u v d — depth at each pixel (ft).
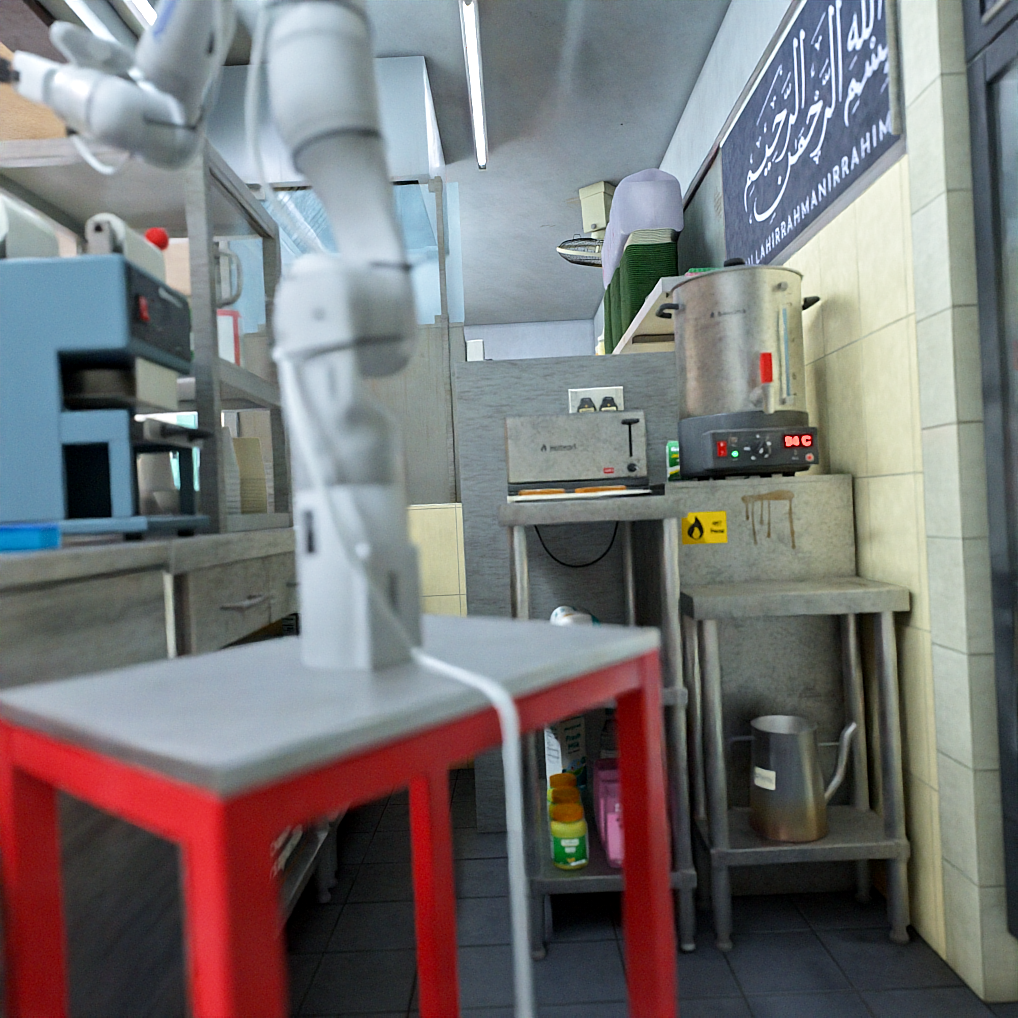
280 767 1.358
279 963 1.342
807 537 5.777
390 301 2.091
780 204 7.124
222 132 8.911
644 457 6.001
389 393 9.013
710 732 5.079
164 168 2.970
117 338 3.425
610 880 5.067
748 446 5.583
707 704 5.085
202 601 3.748
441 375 9.009
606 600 7.118
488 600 7.124
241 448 5.696
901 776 5.078
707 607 5.016
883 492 5.370
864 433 5.613
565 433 6.004
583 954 5.125
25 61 3.147
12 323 3.428
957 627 4.545
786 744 5.172
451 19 8.276
